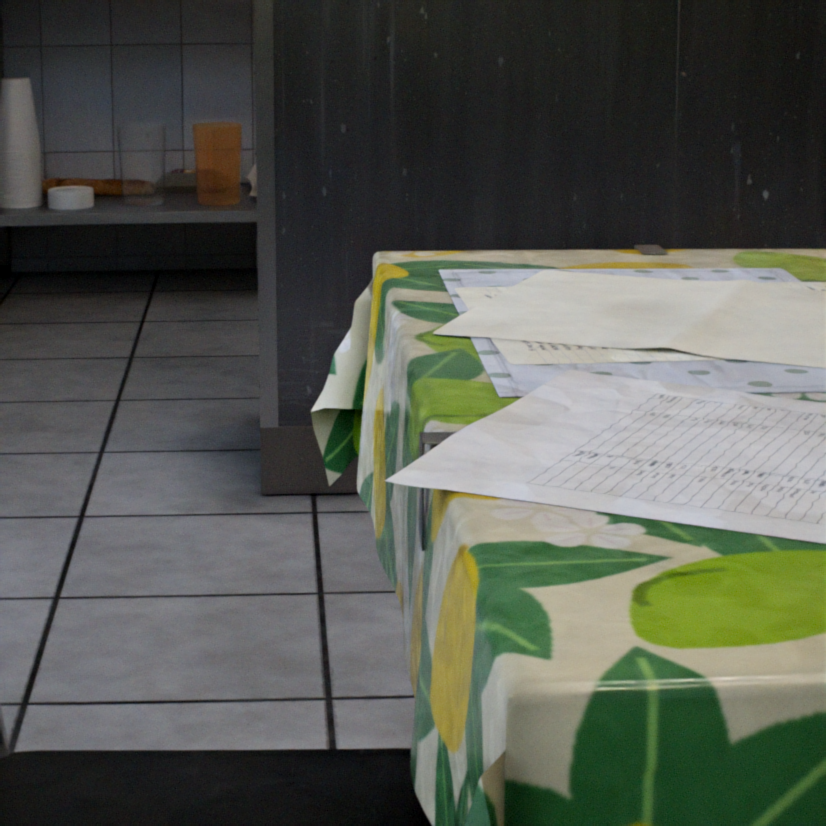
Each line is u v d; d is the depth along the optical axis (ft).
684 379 3.210
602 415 2.984
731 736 1.958
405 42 10.316
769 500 2.541
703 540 2.393
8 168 16.004
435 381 3.201
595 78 10.443
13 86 15.883
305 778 3.923
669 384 3.165
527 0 10.305
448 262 4.302
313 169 10.459
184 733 7.734
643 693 1.946
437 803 2.534
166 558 9.855
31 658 8.502
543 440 2.841
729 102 10.528
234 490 11.027
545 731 1.945
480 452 2.771
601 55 10.412
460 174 10.526
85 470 11.410
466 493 2.587
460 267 4.242
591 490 2.595
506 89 10.423
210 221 15.878
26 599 9.242
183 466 11.502
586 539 2.398
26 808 3.769
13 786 3.868
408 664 3.205
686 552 2.348
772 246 10.759
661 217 10.671
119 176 17.611
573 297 3.880
